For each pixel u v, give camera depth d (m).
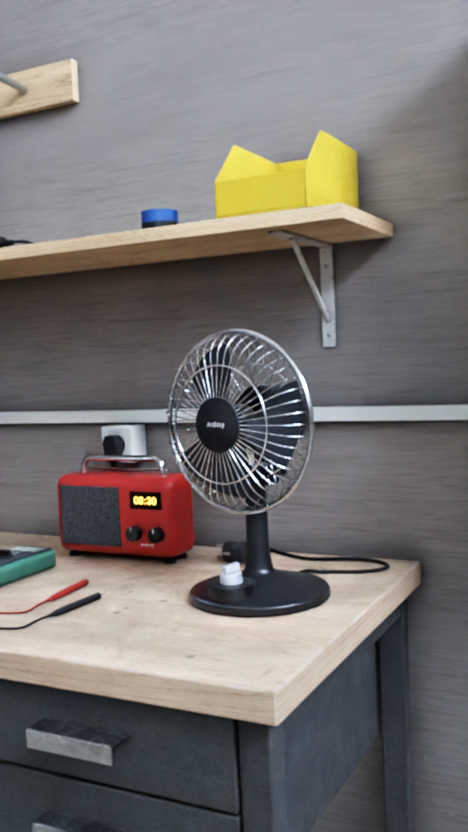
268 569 1.243
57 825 1.043
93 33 1.652
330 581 1.328
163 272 1.624
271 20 1.482
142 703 1.002
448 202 1.369
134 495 1.494
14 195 1.774
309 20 1.450
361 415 1.446
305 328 1.500
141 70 1.610
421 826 1.476
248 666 0.978
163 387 1.645
